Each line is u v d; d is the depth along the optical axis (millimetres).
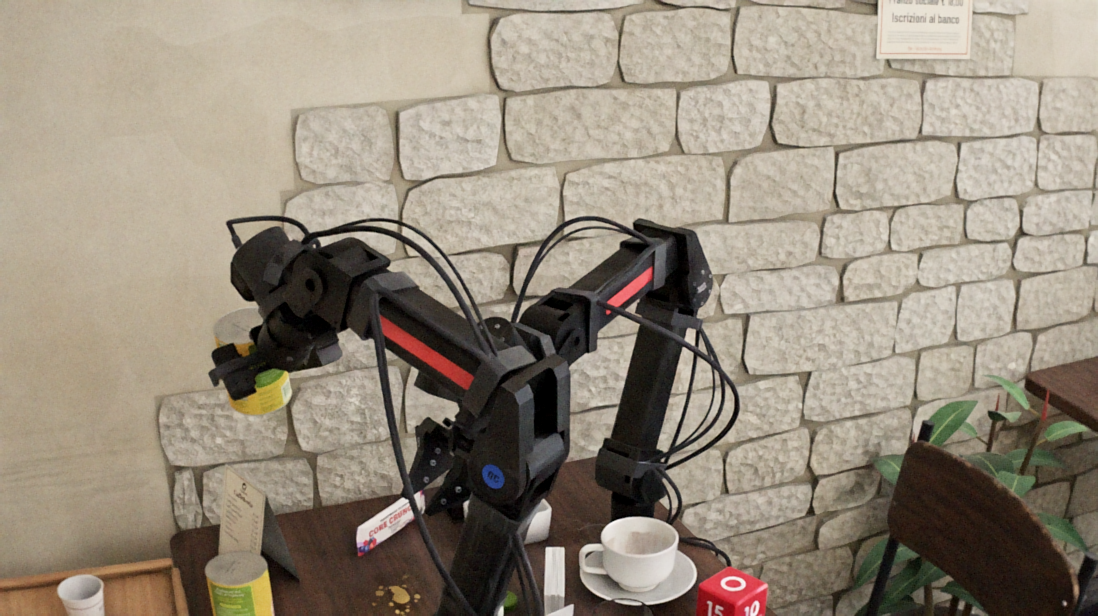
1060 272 2174
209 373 1187
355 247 1112
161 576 1439
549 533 1611
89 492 1602
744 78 1782
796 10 1766
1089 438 2395
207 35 1467
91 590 1329
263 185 1563
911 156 1939
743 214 1853
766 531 2090
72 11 1386
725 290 1890
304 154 1567
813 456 2066
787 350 1967
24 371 1511
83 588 1327
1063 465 2011
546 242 1360
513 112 1655
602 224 1767
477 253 1708
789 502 2083
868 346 2033
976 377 2174
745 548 2087
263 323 1213
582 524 1635
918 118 1917
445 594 1132
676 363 1553
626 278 1418
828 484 2102
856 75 1849
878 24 1830
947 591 1977
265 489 1698
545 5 1622
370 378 1701
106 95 1440
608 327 1825
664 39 1700
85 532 1618
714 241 1842
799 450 2052
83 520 1611
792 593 2170
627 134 1732
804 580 2168
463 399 1040
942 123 1945
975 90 1952
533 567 1528
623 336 1842
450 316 1070
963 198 2016
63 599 1274
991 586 1557
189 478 1645
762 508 2061
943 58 1900
